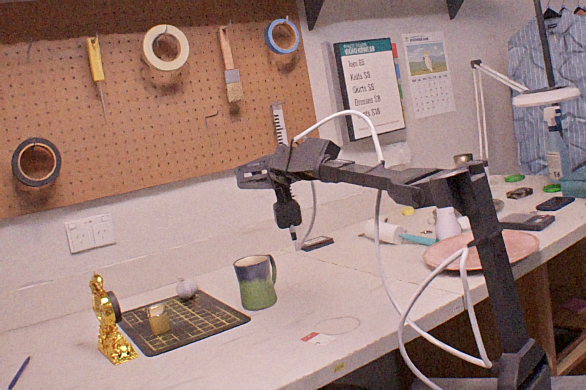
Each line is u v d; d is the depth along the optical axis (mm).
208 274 1399
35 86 1211
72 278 1216
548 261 1872
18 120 1182
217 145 1467
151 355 918
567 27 1896
